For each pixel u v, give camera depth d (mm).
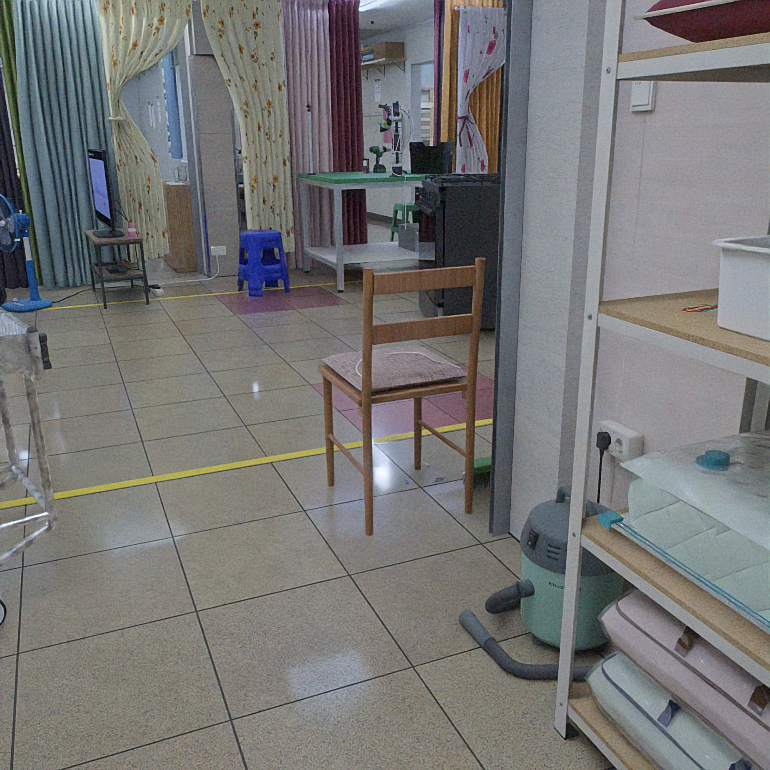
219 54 6286
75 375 4129
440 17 7418
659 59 1116
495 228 4695
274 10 6371
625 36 1810
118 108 6146
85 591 2161
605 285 1999
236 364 4289
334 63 6821
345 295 6087
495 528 2417
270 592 2145
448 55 7211
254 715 1690
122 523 2539
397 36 9945
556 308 2043
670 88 1703
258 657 1878
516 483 2361
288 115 6807
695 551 1232
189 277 6955
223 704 1725
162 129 9113
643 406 1925
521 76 2008
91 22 6018
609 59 1208
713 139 1612
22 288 6549
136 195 6404
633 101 1791
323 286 6459
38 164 6200
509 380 2274
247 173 6649
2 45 5915
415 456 2896
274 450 3111
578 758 1563
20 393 3849
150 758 1577
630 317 1249
